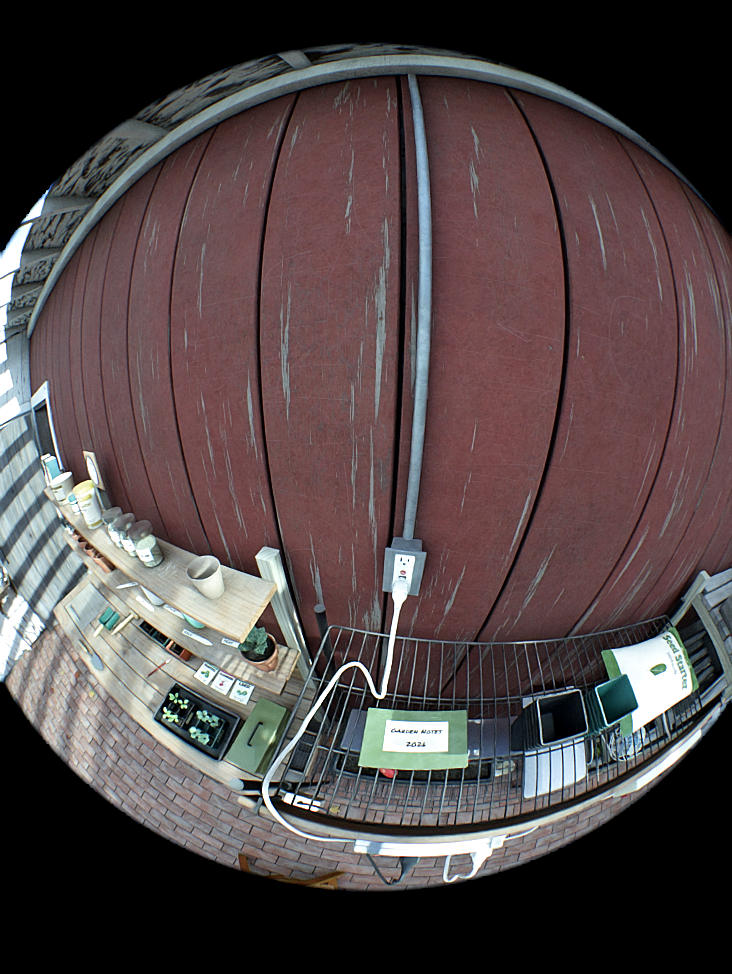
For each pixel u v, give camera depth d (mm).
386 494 449
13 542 602
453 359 345
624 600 434
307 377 398
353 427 415
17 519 699
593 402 313
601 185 125
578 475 362
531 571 451
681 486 299
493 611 514
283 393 416
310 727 972
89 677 709
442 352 345
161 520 655
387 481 439
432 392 370
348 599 578
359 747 333
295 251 317
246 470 492
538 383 329
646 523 352
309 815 117
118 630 738
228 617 402
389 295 326
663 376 249
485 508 421
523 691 680
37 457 976
